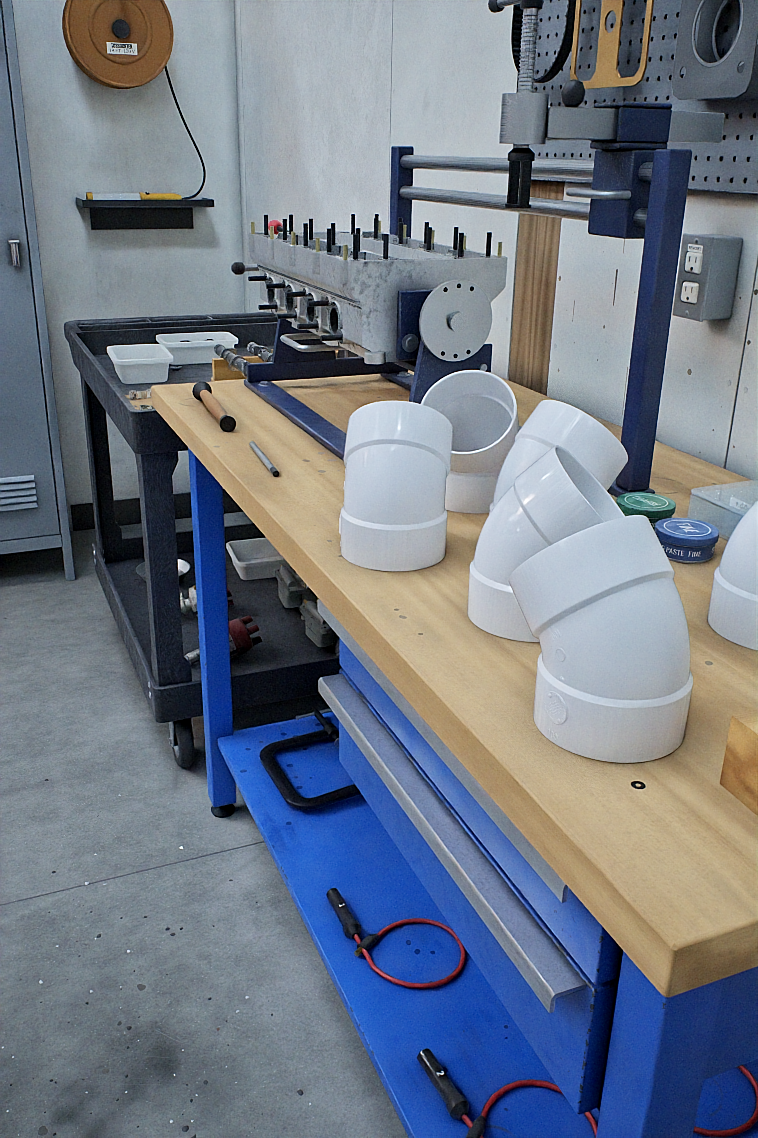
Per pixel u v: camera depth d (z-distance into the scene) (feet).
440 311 4.062
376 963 4.823
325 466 4.498
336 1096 4.895
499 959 2.798
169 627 6.838
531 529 2.820
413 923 5.077
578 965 2.412
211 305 11.622
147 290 11.285
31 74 10.086
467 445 4.201
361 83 7.827
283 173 9.832
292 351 5.905
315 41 8.594
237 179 11.221
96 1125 4.727
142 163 10.784
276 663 7.758
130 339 8.898
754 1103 4.147
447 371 4.240
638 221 3.848
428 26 6.698
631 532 2.331
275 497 4.088
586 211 4.143
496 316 6.385
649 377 3.931
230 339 8.781
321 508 3.973
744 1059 2.666
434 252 4.534
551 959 2.438
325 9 8.295
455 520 3.872
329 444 4.710
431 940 4.970
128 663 8.938
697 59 4.144
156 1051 5.119
